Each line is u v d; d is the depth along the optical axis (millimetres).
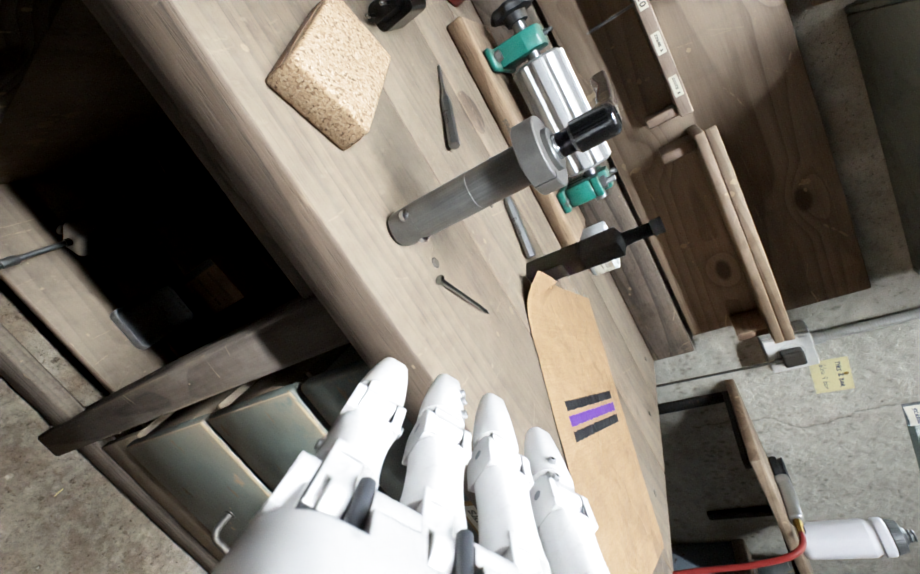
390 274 288
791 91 668
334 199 267
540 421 394
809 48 655
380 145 334
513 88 654
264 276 914
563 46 735
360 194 291
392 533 60
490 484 103
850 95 666
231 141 244
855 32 617
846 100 671
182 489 572
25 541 661
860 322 809
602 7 692
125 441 610
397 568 54
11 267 637
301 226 257
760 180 739
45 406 656
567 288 611
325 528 53
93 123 651
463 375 317
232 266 809
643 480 587
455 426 116
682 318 928
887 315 791
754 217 770
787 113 683
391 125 359
